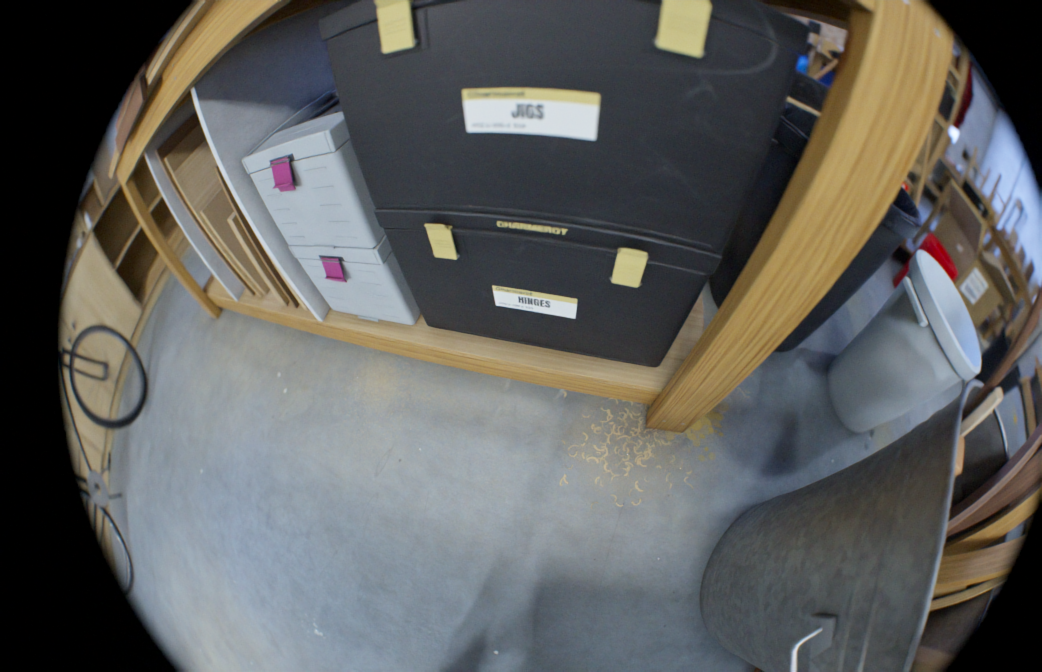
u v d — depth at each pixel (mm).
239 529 485
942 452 138
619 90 235
